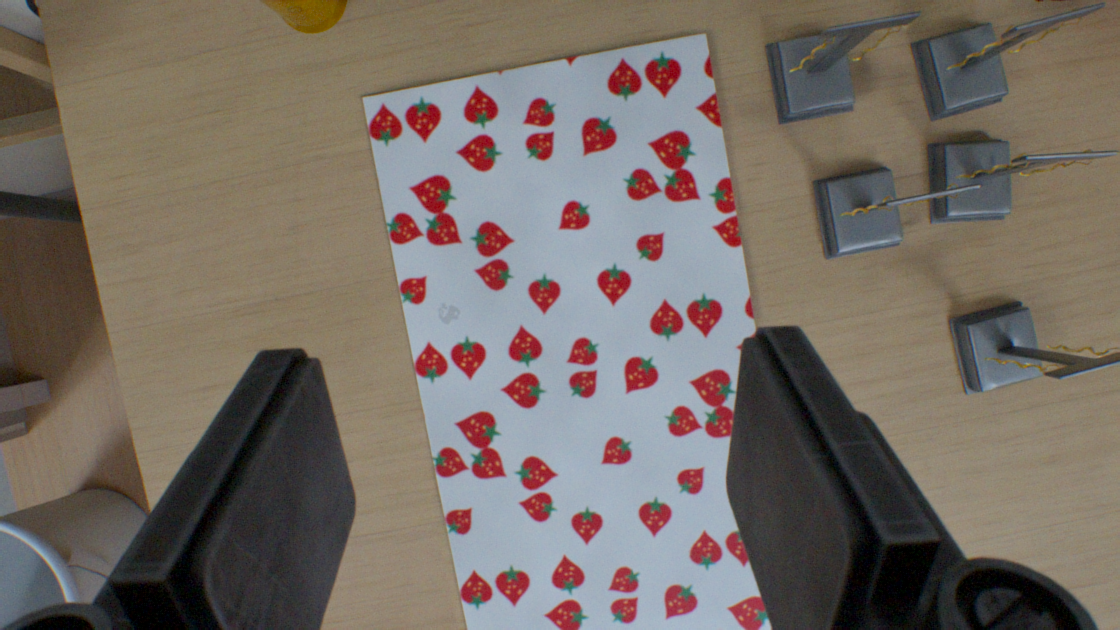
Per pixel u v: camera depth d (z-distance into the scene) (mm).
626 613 477
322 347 472
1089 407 469
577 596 476
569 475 471
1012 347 446
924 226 462
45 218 623
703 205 458
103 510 1169
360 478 477
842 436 69
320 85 460
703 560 474
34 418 1252
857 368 469
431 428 470
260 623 69
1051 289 464
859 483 63
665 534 473
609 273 462
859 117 458
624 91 454
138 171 465
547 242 461
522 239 461
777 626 81
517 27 457
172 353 473
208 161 464
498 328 465
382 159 458
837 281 465
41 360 1245
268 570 71
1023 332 448
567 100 455
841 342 468
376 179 464
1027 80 455
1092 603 478
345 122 462
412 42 458
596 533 473
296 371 85
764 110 458
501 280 463
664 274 461
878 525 59
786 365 81
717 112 454
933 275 464
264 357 86
